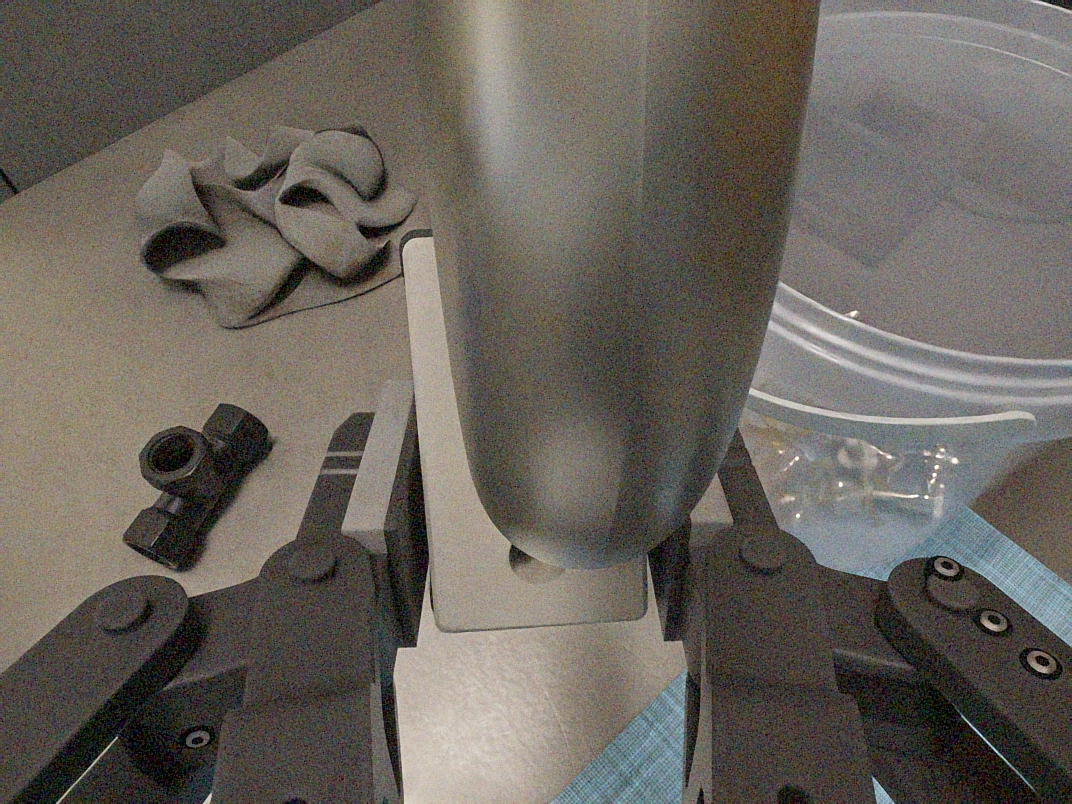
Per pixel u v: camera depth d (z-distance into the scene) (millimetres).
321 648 73
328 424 410
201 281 447
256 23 668
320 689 69
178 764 82
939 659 72
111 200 508
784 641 73
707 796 59
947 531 368
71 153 621
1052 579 354
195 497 363
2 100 562
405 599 96
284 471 396
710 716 62
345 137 488
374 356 434
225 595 86
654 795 310
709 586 79
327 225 449
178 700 77
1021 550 362
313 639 74
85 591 363
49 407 420
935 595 76
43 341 445
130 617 75
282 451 402
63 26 562
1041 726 65
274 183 481
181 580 365
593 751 321
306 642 74
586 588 103
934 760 83
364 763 58
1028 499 378
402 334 442
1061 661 71
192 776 83
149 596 79
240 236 483
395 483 95
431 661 342
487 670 339
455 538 100
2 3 527
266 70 582
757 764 58
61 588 364
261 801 56
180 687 76
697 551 90
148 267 441
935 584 77
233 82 575
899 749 83
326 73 578
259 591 79
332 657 72
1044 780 64
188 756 82
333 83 571
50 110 590
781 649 72
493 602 103
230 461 378
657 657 341
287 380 426
